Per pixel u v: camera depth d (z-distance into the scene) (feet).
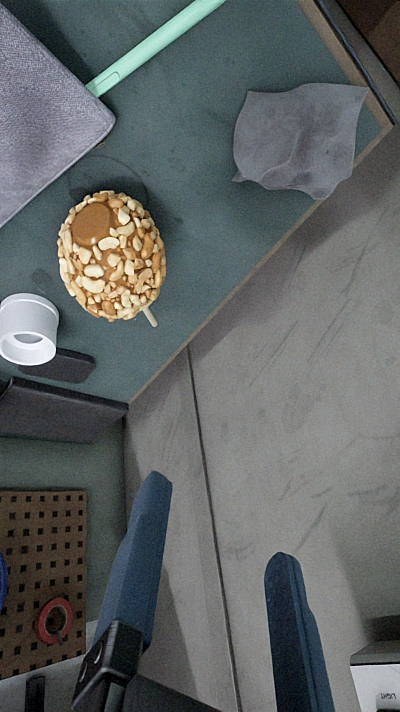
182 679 1.807
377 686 0.937
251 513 1.640
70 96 0.773
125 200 0.989
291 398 1.574
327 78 0.959
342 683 1.200
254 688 1.466
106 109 0.851
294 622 0.460
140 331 1.653
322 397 1.451
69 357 1.633
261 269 1.874
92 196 1.085
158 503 0.442
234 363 1.913
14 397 1.791
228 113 0.977
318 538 1.358
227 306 2.046
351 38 1.661
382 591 1.152
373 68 1.534
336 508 1.323
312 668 0.421
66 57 0.810
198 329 1.746
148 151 1.014
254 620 1.524
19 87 0.712
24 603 1.898
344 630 1.224
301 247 1.681
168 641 1.944
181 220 1.219
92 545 2.312
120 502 2.564
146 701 0.269
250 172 1.030
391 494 1.181
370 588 1.182
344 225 1.512
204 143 1.028
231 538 1.711
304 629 0.457
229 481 1.788
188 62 0.866
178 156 1.043
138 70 0.858
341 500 1.313
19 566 1.953
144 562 0.374
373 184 1.436
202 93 0.925
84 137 0.874
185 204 1.174
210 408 2.007
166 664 1.924
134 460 2.593
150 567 0.374
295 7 0.824
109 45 0.809
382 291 1.328
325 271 1.548
